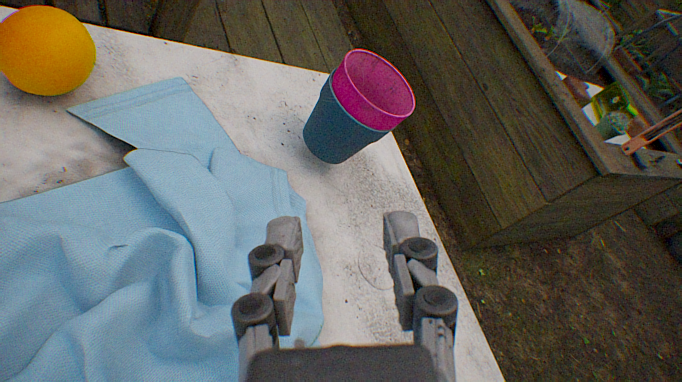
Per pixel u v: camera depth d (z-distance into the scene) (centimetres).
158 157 36.2
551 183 153.3
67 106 37.3
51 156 34.4
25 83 33.1
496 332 166.7
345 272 44.2
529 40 164.9
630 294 242.6
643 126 192.7
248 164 42.5
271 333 13.6
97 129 37.7
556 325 190.0
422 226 54.7
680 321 259.1
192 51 48.8
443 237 180.3
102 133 37.7
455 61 184.3
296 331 29.6
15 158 32.8
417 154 200.1
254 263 15.3
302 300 35.3
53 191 32.8
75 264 27.5
